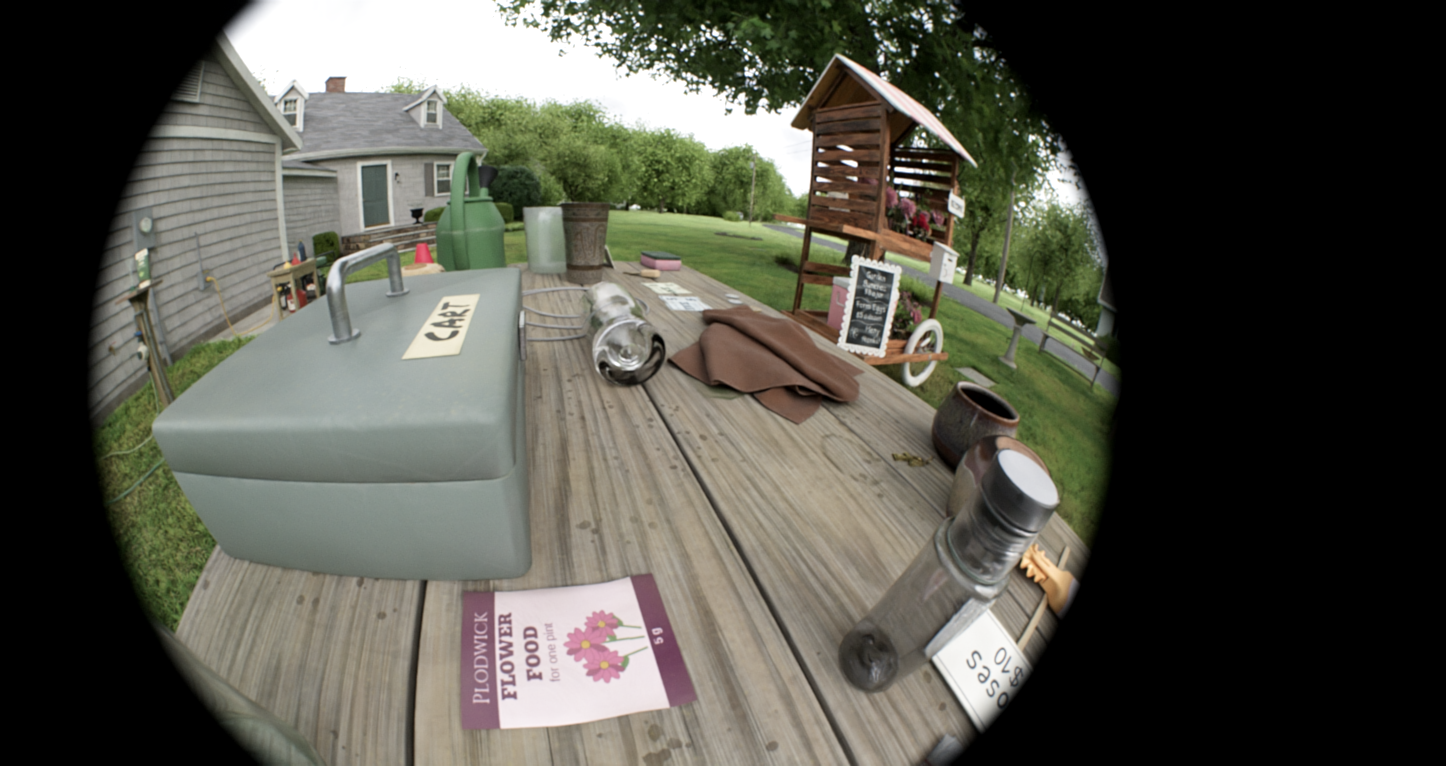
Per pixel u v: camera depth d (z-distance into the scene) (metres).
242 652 0.071
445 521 0.116
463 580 0.136
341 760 0.052
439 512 0.114
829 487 0.190
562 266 0.785
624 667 0.103
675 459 0.217
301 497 0.101
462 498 0.113
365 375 0.120
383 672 0.090
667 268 0.793
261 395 0.102
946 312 4.775
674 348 0.378
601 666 0.104
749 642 0.112
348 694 0.077
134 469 0.801
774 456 0.219
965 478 0.135
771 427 0.249
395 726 0.072
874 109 1.241
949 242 1.604
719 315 0.415
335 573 0.121
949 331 3.502
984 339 3.490
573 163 23.390
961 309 5.529
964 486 0.134
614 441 0.233
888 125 1.214
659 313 0.490
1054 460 1.089
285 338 0.157
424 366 0.127
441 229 0.526
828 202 1.804
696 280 0.715
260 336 0.162
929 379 2.118
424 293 0.232
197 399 0.094
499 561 0.130
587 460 0.215
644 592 0.134
